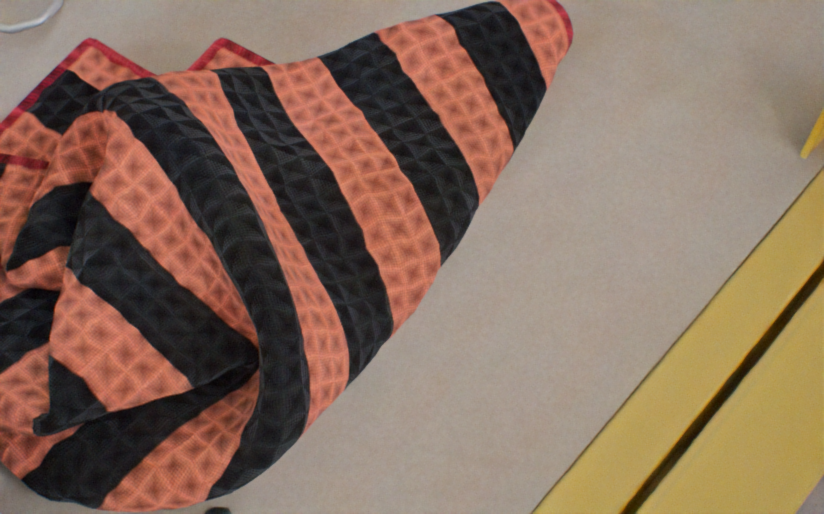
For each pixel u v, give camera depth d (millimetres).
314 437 434
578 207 480
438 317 457
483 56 488
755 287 467
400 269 451
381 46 487
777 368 452
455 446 435
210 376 422
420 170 464
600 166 489
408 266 452
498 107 484
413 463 431
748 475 433
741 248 475
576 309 461
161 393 415
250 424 407
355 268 446
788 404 446
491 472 431
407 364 448
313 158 460
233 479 405
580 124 497
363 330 437
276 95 478
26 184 461
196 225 427
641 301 463
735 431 440
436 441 435
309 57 507
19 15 510
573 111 500
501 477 430
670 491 429
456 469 431
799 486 432
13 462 412
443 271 465
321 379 417
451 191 463
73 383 402
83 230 423
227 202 422
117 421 418
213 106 456
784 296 466
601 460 434
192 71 464
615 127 498
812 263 472
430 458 432
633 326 458
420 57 485
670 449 440
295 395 407
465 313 458
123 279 420
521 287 464
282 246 433
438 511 424
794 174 491
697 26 522
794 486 432
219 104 459
